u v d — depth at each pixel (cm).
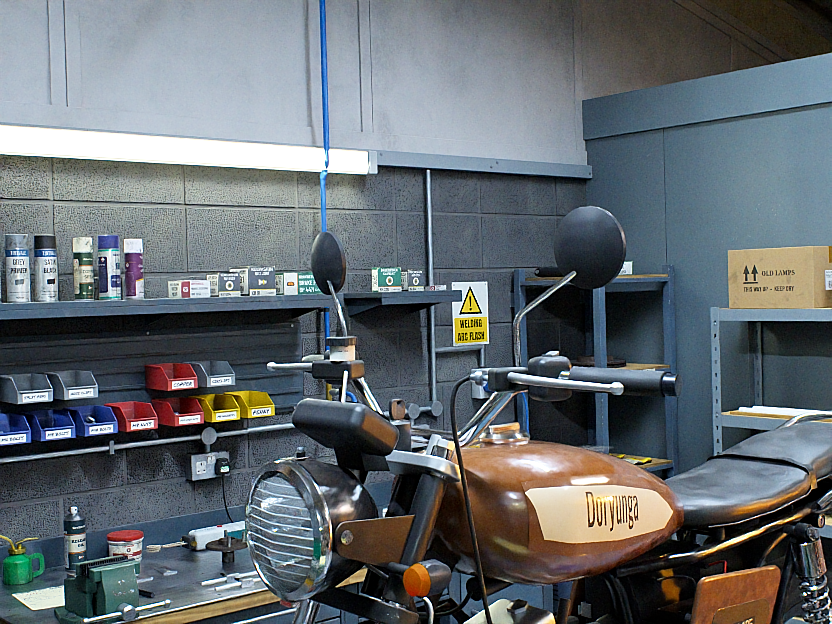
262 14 402.8
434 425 454.1
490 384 144.5
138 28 371.6
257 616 319.0
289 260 409.0
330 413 147.4
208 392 386.0
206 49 388.0
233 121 392.7
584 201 513.1
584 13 513.1
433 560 138.9
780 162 438.3
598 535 161.8
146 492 372.3
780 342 441.0
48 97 351.8
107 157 356.3
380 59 436.4
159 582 327.2
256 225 400.0
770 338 444.2
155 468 374.4
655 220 484.7
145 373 368.8
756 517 193.2
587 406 508.9
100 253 345.8
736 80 450.2
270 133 402.6
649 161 486.1
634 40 537.8
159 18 376.6
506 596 383.1
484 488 154.9
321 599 152.3
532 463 159.4
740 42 592.3
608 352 507.0
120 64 367.4
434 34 455.6
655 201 484.4
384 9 438.9
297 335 409.8
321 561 138.3
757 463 212.9
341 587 338.4
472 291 467.3
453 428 147.8
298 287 385.4
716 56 580.7
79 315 330.2
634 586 191.8
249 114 399.1
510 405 482.0
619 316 501.5
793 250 404.5
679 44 560.5
